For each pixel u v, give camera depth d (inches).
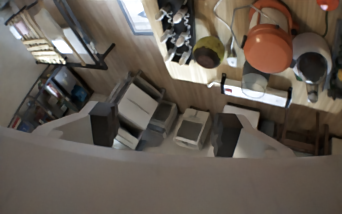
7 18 77.51
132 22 65.33
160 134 101.54
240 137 3.14
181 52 26.82
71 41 81.90
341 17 10.97
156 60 80.02
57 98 126.96
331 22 12.16
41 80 112.80
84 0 62.78
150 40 70.65
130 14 62.04
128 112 83.91
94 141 3.34
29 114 111.75
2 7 66.32
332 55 14.30
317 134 54.97
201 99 90.86
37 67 110.39
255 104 75.44
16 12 81.59
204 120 91.64
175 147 102.05
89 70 116.13
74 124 2.84
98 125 3.19
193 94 90.22
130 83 86.57
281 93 23.41
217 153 3.36
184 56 24.89
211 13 19.30
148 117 88.83
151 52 76.74
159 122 99.55
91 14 69.11
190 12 20.18
